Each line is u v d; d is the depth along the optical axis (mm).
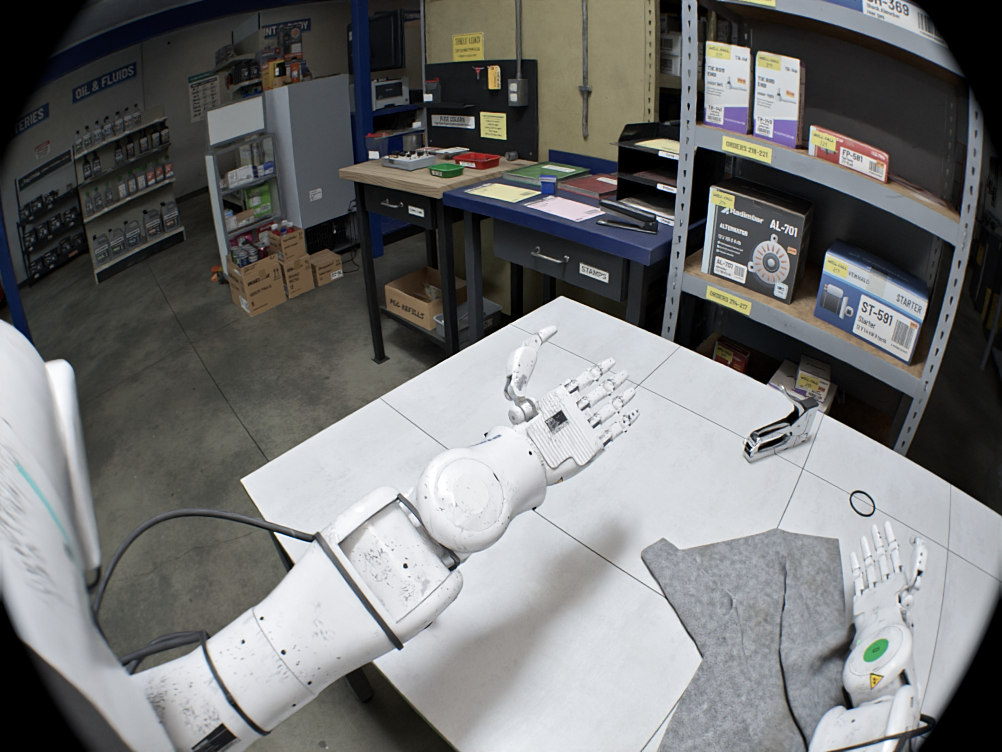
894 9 533
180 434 2033
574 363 1009
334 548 329
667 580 579
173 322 3003
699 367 990
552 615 568
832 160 825
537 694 483
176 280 3673
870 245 1116
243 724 259
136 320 3093
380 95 3252
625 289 1277
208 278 3615
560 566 627
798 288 1121
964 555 502
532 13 1642
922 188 879
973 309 3205
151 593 1320
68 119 4322
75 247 4989
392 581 339
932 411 1997
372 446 821
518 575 618
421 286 2529
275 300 3066
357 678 1068
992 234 2720
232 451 1953
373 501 353
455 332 1979
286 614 305
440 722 455
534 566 629
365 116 3123
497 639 543
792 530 635
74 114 4378
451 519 363
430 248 2489
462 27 1902
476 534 366
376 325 2402
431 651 529
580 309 1196
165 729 221
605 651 522
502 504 386
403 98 3406
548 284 2018
